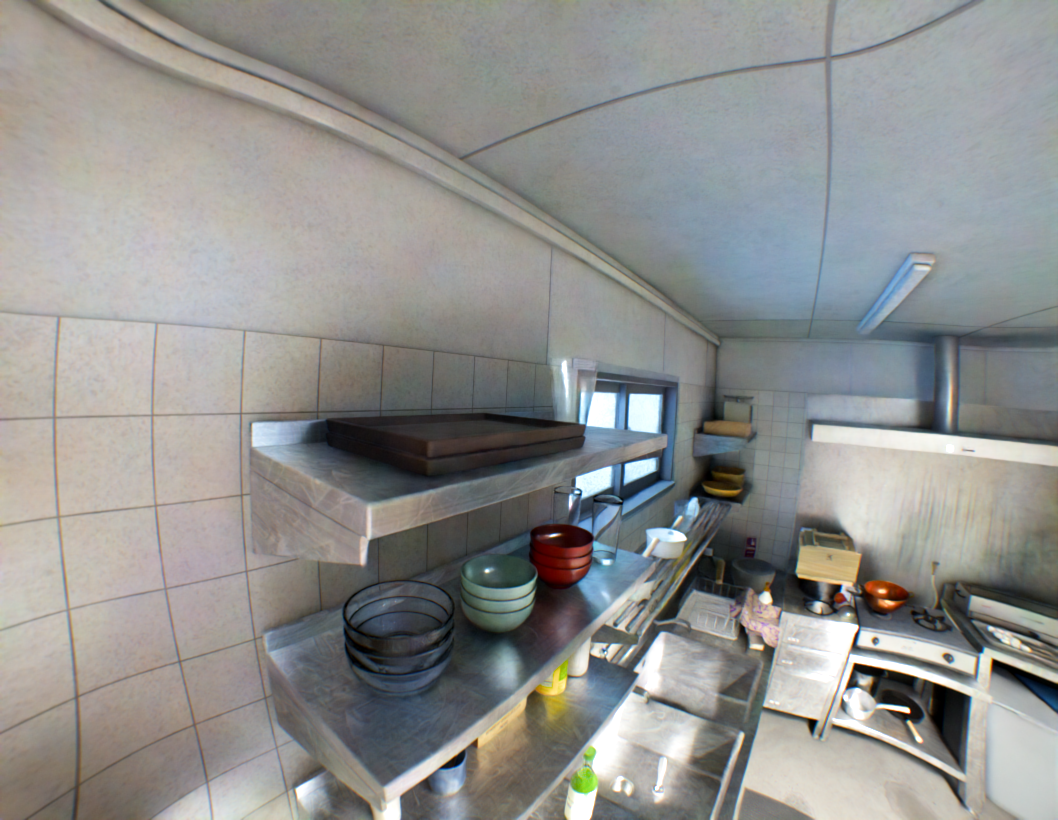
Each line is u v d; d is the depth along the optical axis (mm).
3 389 242
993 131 353
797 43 307
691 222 877
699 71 401
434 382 674
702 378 2322
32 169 246
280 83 411
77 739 280
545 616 604
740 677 1503
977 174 423
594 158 651
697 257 1115
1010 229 541
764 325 2060
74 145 263
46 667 265
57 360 272
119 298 318
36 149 247
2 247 238
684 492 2110
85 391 295
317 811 437
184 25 303
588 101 497
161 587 353
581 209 868
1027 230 538
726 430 2167
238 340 425
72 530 284
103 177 285
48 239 259
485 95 497
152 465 353
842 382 2165
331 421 467
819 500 2230
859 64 307
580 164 675
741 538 2525
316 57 395
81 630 284
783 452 2383
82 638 284
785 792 1347
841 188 592
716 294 1517
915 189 505
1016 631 1335
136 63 287
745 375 2547
